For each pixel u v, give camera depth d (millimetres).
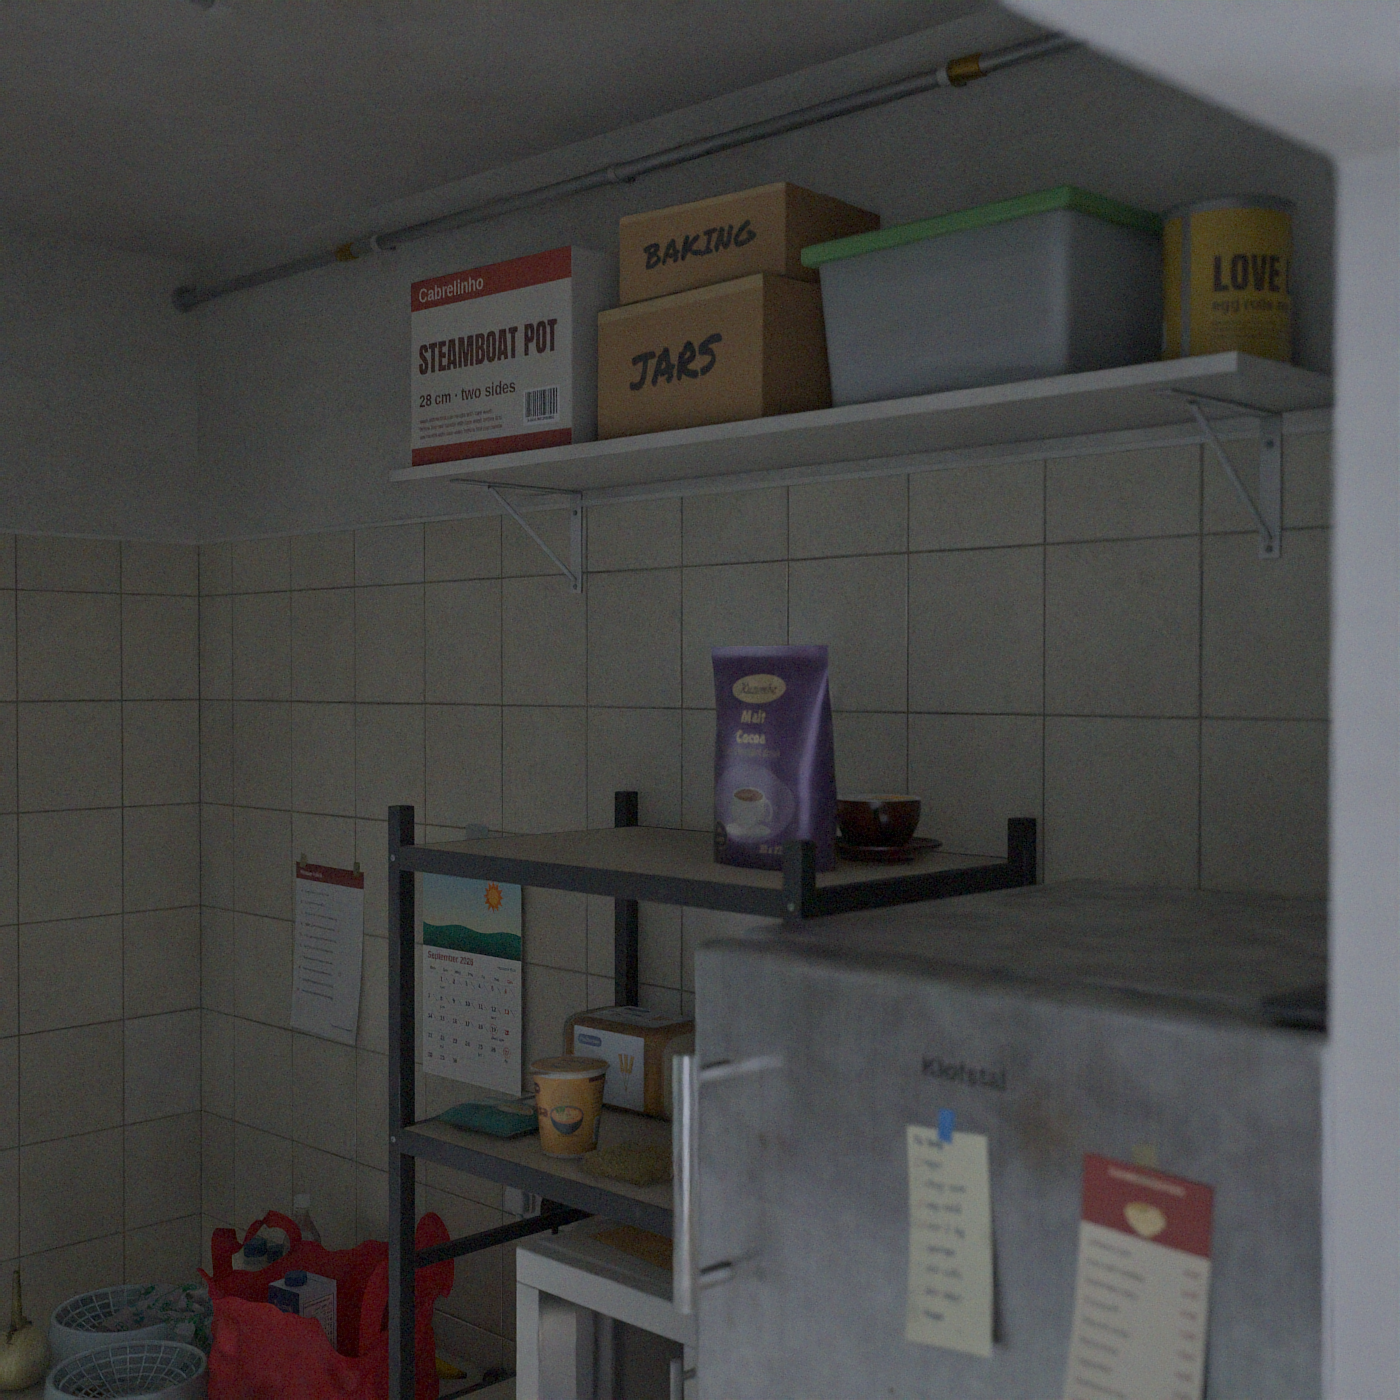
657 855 2106
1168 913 1669
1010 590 2085
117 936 3289
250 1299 2619
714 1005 1506
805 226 2067
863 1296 1395
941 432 1987
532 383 2306
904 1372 1368
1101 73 1990
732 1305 1496
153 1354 2732
